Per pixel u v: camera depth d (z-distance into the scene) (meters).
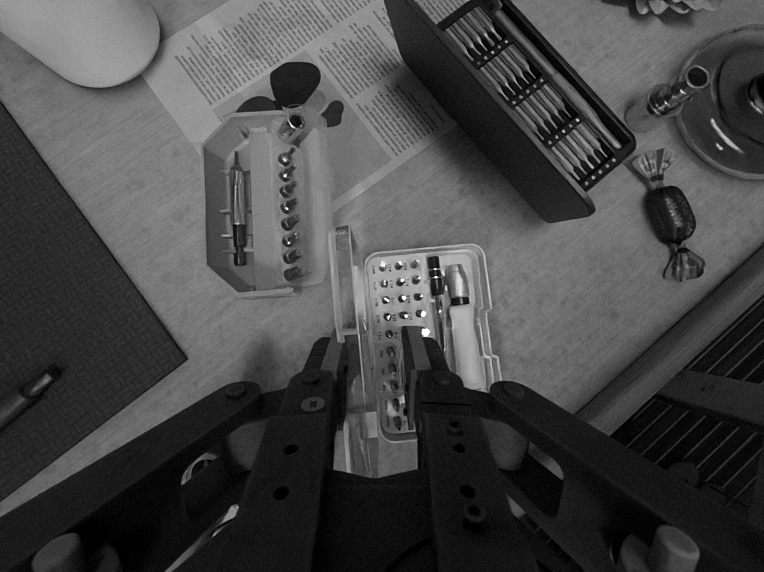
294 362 0.199
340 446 0.194
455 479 0.053
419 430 0.092
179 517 0.066
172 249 0.204
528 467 0.085
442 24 0.212
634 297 0.211
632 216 0.217
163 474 0.062
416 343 0.114
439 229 0.211
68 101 0.212
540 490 0.078
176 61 0.218
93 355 0.192
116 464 0.061
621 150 0.207
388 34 0.225
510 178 0.203
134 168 0.209
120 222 0.205
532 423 0.073
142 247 0.203
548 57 0.217
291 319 0.202
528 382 0.202
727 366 1.119
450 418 0.067
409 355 0.106
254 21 0.223
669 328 0.209
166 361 0.194
